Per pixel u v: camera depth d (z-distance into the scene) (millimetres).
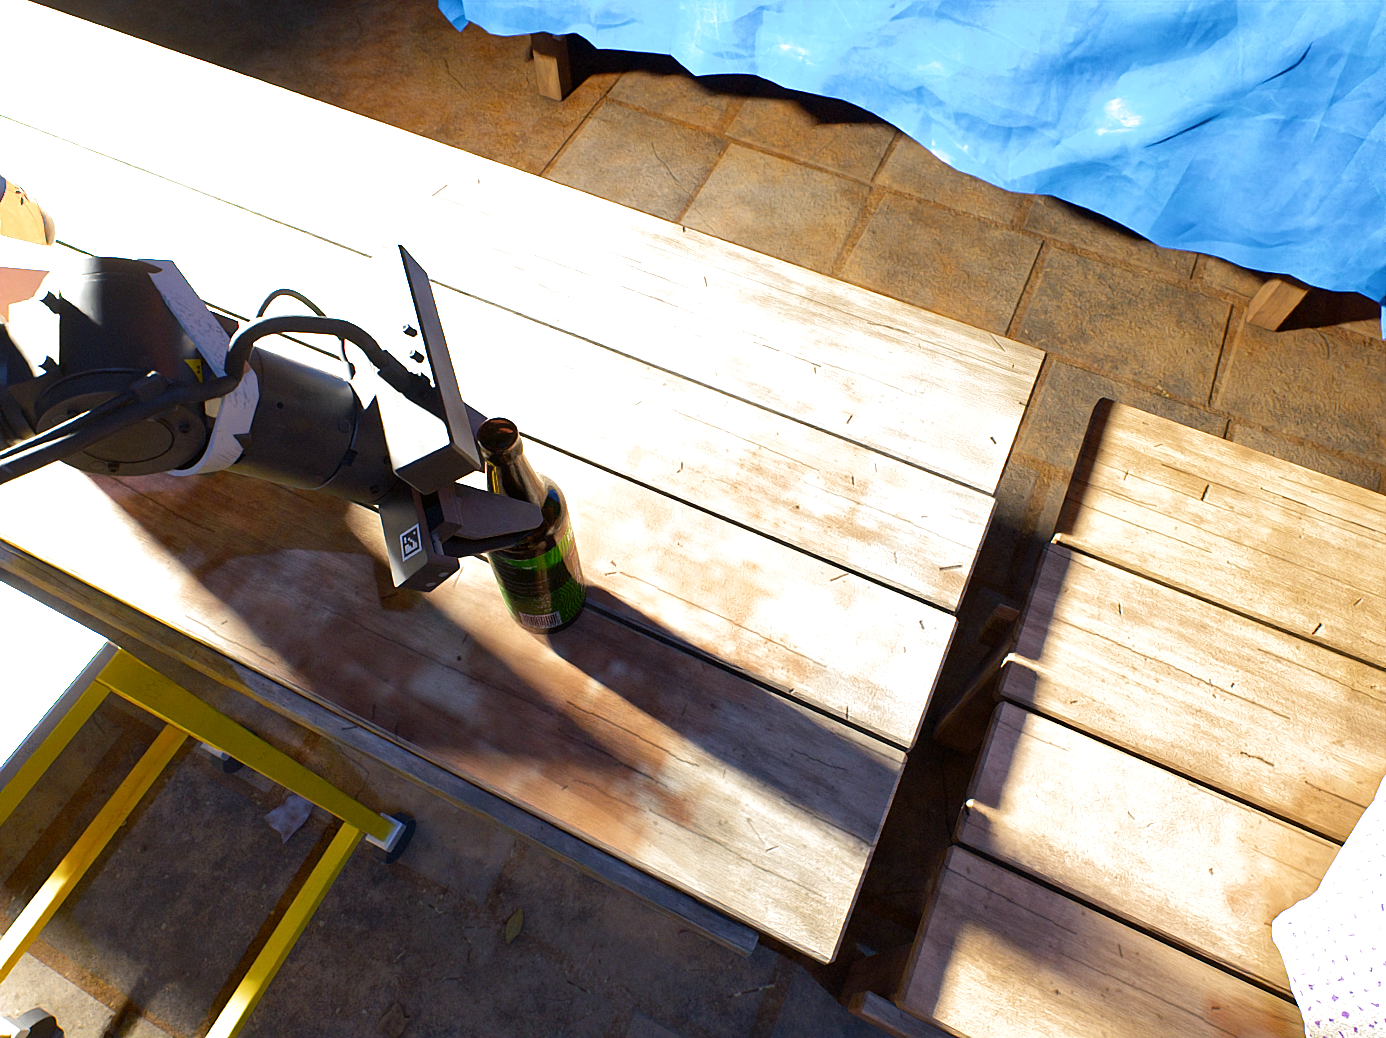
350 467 432
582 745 634
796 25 1633
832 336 808
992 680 1150
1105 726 669
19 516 724
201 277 845
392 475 450
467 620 679
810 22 1614
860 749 631
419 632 675
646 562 701
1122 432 794
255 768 881
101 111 959
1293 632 708
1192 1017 579
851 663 661
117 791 1188
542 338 808
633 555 704
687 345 804
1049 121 1582
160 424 359
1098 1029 576
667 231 871
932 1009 582
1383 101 1323
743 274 844
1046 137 1604
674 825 608
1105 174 1615
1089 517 754
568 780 622
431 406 396
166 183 905
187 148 931
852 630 673
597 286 838
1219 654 695
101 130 944
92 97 970
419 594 689
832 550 706
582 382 784
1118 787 647
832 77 1674
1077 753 659
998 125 1617
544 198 893
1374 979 537
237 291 836
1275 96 1388
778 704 647
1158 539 743
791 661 662
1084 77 1500
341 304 828
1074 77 1504
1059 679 686
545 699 650
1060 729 668
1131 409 806
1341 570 729
